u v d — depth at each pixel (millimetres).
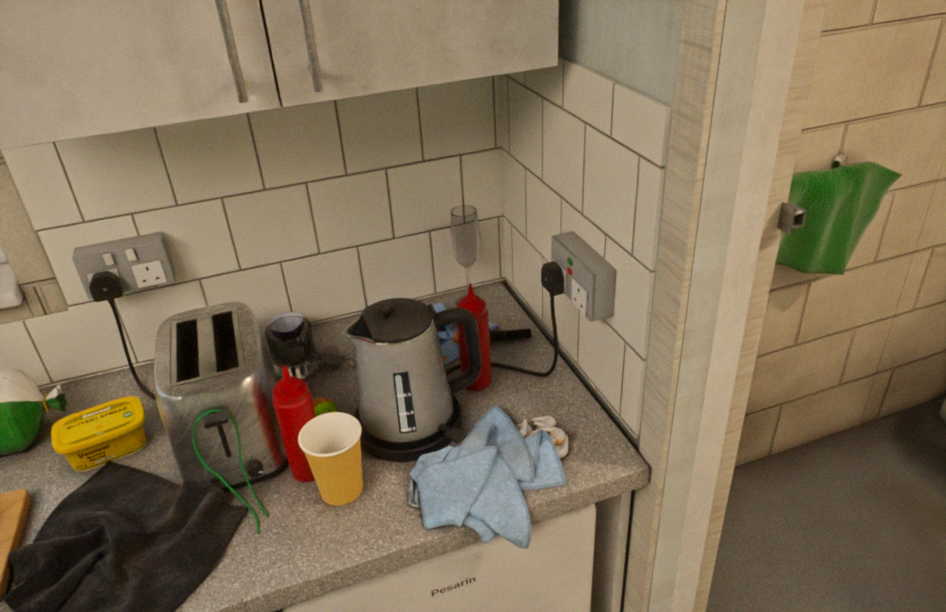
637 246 998
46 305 1272
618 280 1075
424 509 1029
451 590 1097
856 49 1624
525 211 1379
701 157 810
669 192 881
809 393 2223
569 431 1164
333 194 1351
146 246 1234
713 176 830
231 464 1061
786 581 1924
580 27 1023
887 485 2188
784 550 2008
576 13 1025
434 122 1351
